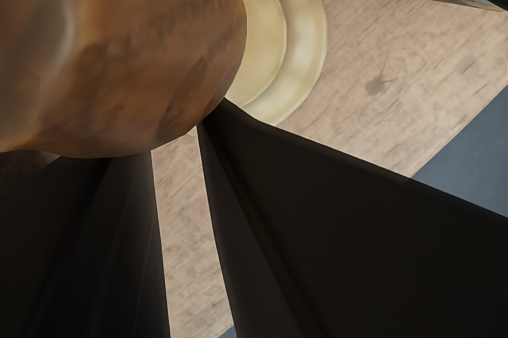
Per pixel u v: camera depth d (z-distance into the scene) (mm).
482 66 174
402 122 181
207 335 211
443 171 1133
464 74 175
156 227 74
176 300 205
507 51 172
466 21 169
